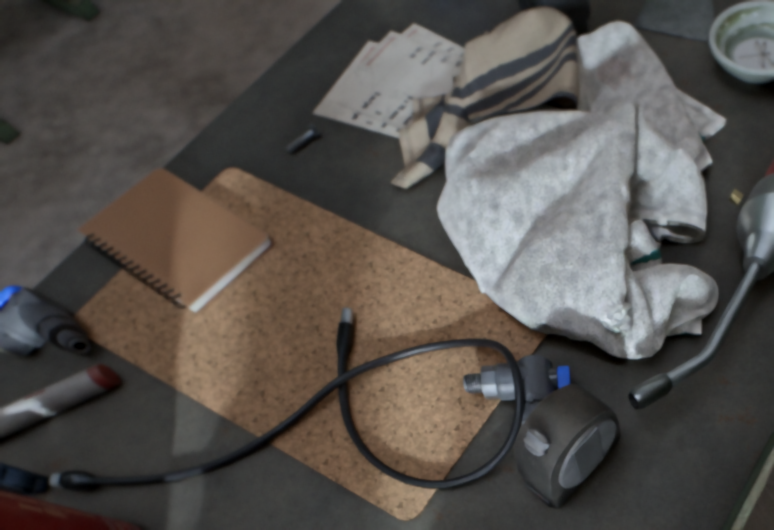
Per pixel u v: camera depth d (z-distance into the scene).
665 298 0.330
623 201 0.319
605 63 0.405
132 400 0.358
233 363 0.363
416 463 0.336
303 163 0.422
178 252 0.383
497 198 0.335
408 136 0.414
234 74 1.705
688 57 0.447
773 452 0.237
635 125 0.348
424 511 0.328
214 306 0.378
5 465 0.317
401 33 0.467
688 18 0.459
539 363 0.329
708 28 0.455
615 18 0.465
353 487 0.332
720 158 0.411
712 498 0.325
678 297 0.350
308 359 0.362
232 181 0.415
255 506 0.332
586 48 0.392
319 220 0.400
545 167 0.338
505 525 0.324
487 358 0.358
